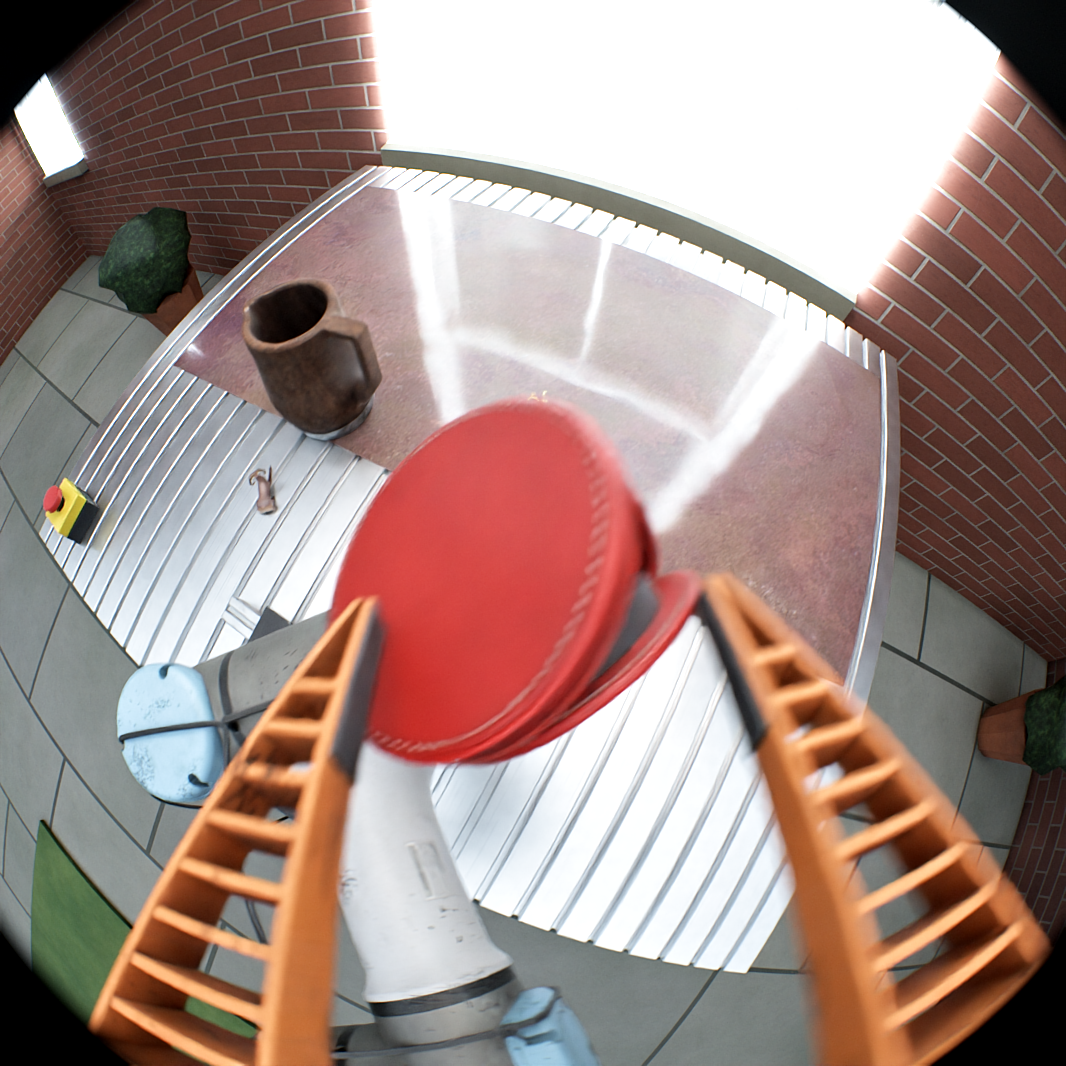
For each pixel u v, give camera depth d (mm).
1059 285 369
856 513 539
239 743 211
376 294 627
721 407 581
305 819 53
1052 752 683
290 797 62
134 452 520
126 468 510
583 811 408
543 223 709
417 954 133
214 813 51
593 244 692
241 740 211
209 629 446
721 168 738
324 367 423
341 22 527
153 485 503
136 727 193
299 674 78
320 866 52
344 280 640
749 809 409
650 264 682
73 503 431
